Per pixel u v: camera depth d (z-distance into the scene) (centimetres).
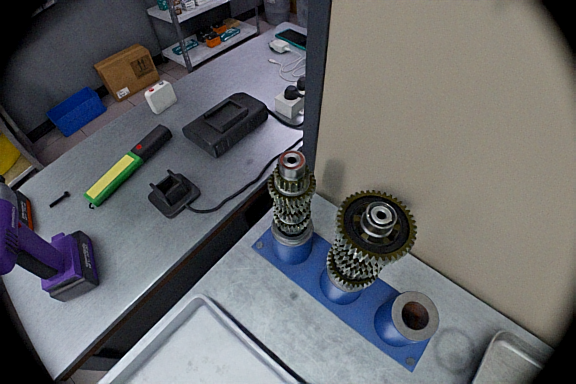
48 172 62.2
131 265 49.2
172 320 40.8
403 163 39.0
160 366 39.5
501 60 22.3
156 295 53.1
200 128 62.7
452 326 42.8
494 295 44.1
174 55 237.4
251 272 48.6
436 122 31.2
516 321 44.3
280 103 70.3
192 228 53.7
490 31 21.4
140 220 54.7
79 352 39.9
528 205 29.6
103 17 188.0
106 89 222.7
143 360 39.1
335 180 53.3
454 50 24.6
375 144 40.1
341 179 51.7
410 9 24.7
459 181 34.5
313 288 46.2
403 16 25.6
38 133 193.6
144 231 53.3
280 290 46.8
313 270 48.0
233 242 72.5
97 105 203.7
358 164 45.6
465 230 39.3
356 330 42.3
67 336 41.2
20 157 158.7
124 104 216.9
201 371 39.4
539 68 20.4
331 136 45.3
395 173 41.4
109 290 46.3
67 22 168.8
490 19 20.7
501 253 37.2
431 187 38.4
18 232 33.2
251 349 41.0
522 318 42.6
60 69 183.5
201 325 43.4
